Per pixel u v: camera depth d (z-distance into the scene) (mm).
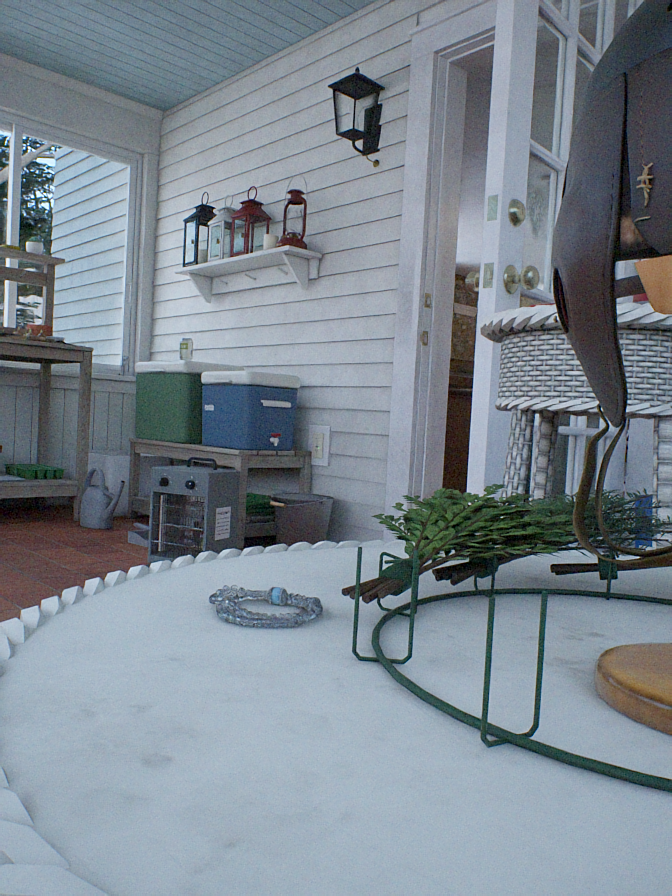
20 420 4016
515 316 901
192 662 342
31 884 173
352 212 3229
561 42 1877
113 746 254
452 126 2976
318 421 3372
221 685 316
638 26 279
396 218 3043
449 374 3392
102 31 3511
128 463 3890
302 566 576
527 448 939
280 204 3604
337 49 3304
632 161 269
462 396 3361
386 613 449
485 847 205
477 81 3811
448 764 254
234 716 284
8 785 224
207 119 4086
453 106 2972
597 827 219
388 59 3083
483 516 516
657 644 365
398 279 3000
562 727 291
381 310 3087
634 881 193
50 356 3515
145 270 4453
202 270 3810
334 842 203
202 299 4102
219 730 271
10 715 274
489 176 1657
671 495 856
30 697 292
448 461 3346
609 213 282
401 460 2976
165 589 478
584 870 197
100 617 407
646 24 274
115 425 4393
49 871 176
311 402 3407
